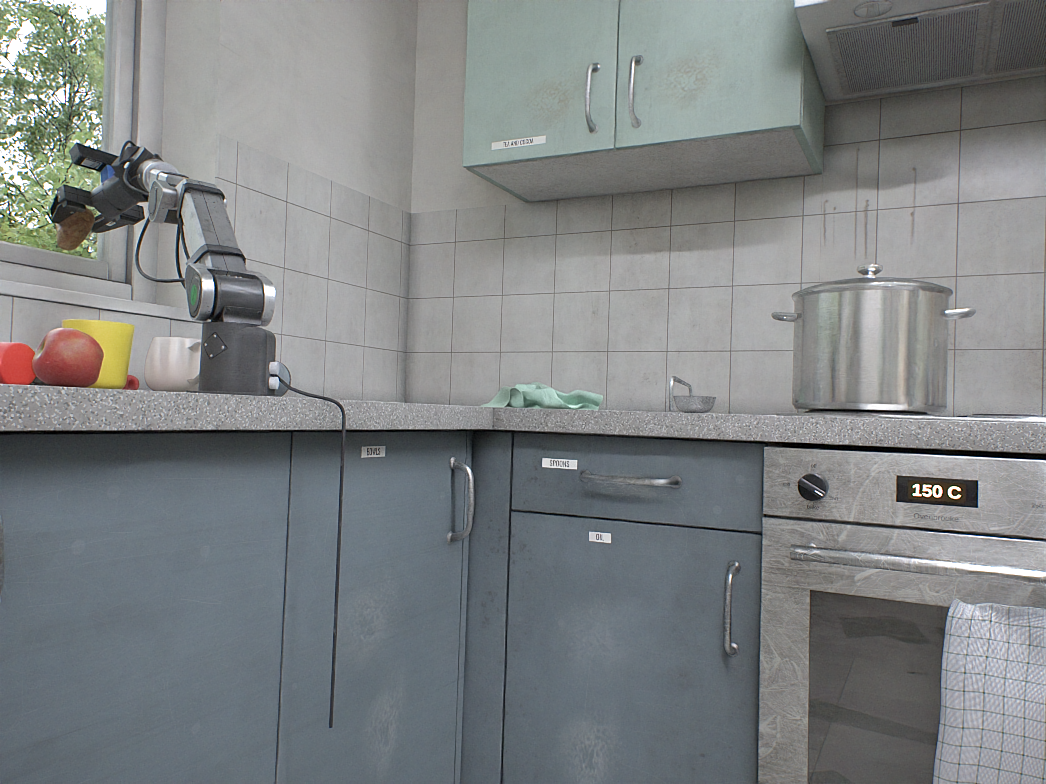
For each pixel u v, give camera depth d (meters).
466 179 2.257
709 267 1.941
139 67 1.732
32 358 1.035
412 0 2.327
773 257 1.877
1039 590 1.107
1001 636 1.120
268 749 1.054
